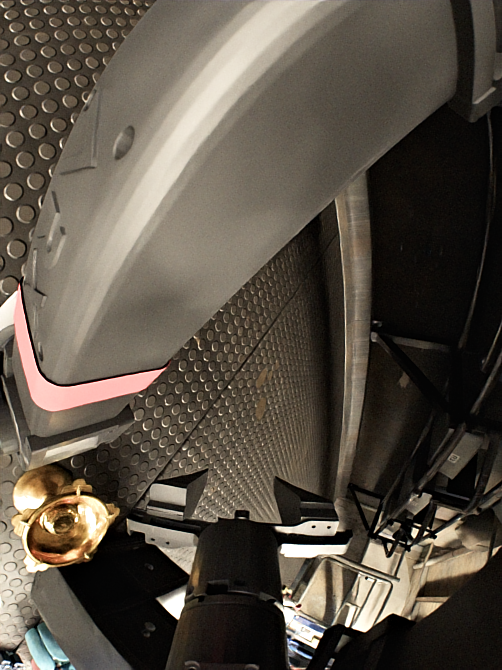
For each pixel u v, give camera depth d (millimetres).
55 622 190
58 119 177
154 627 198
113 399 108
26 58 119
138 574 301
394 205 800
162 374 368
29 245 201
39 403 79
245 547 131
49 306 57
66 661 208
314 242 733
